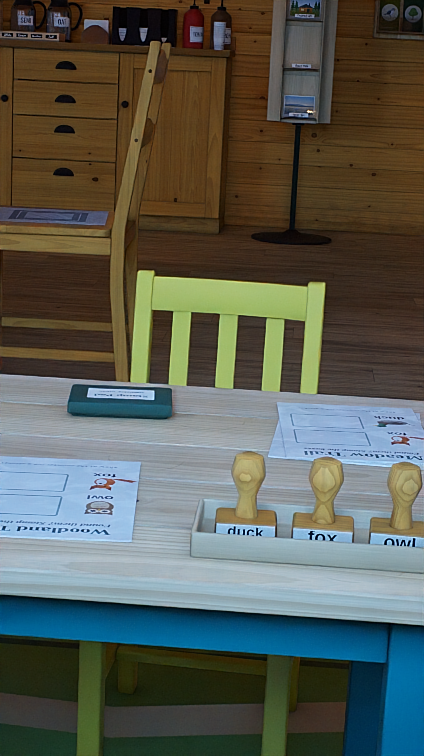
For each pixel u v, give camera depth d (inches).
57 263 225.22
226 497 46.56
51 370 150.46
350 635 41.19
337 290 211.87
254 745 70.24
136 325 71.32
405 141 281.59
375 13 272.10
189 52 261.23
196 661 68.91
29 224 130.86
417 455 52.20
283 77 258.45
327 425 55.87
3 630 42.02
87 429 54.06
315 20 253.62
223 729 71.75
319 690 76.71
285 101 258.50
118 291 130.93
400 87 279.22
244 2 277.74
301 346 169.30
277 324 70.79
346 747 61.65
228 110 278.20
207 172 267.10
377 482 49.01
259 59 280.07
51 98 266.13
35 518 43.37
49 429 53.80
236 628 41.42
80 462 49.47
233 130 283.72
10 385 60.44
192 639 41.61
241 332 176.12
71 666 78.21
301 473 49.65
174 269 224.80
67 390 60.04
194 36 273.63
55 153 268.50
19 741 69.51
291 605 38.91
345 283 218.91
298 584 39.12
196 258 238.07
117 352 132.30
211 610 41.35
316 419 56.72
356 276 226.59
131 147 127.75
